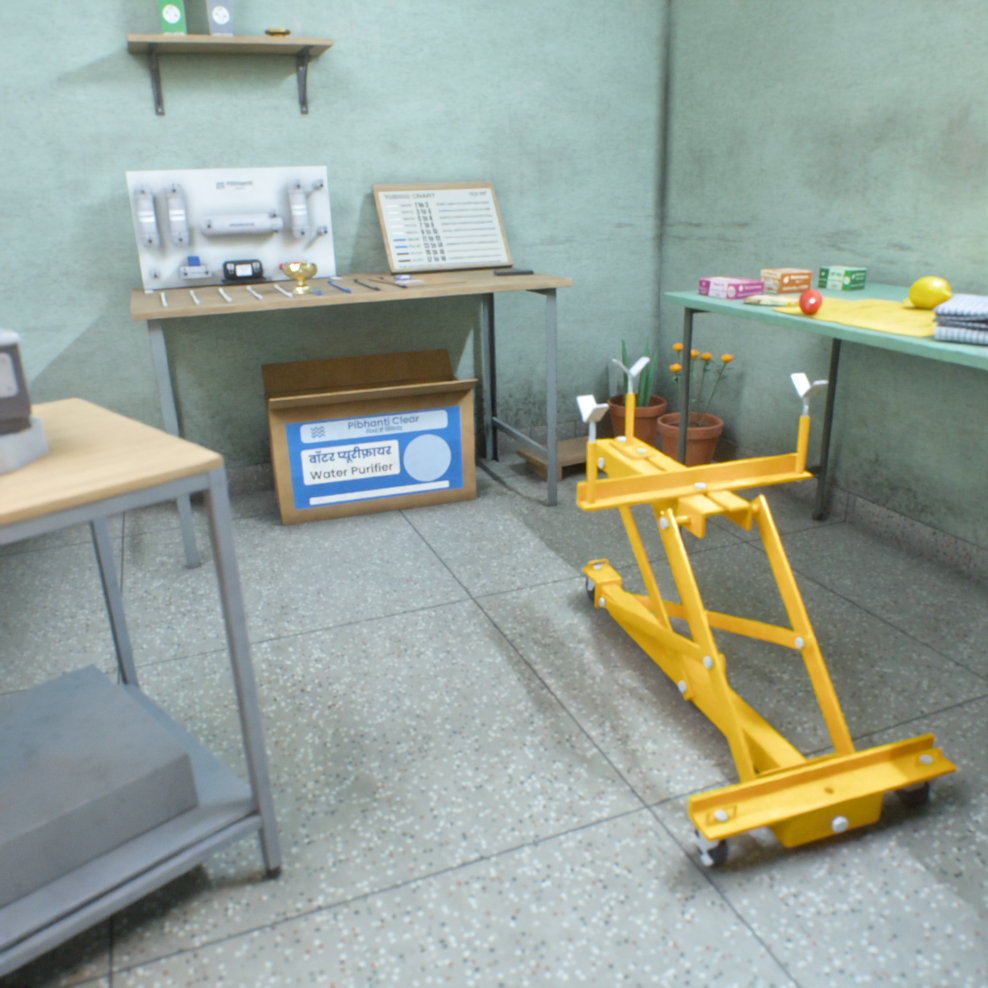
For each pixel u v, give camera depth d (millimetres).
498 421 3290
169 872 1234
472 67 2990
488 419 3382
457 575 2446
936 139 2218
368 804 1547
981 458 2246
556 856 1414
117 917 1313
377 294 2451
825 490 2808
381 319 3156
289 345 3061
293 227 2760
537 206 3242
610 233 3389
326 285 2682
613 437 3689
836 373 2591
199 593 2380
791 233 2781
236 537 2758
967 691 1825
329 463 2820
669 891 1336
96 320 2799
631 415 1923
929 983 1164
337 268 3038
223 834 1297
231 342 2982
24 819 1164
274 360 3058
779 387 2955
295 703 1858
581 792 1562
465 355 3324
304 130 2853
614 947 1240
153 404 2950
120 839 1249
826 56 2521
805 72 2609
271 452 2923
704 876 1363
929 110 2223
